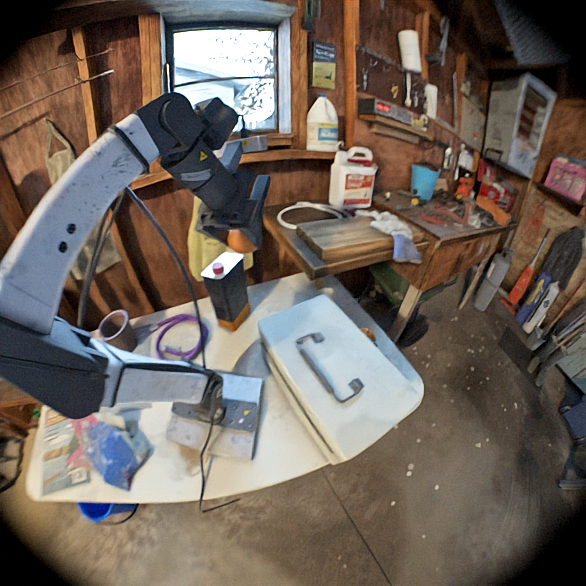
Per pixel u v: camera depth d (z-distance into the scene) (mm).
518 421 682
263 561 383
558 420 509
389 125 784
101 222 156
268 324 448
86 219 102
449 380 1123
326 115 705
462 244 789
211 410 326
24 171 306
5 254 396
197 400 289
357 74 616
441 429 872
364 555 377
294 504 660
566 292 851
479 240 881
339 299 704
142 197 752
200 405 299
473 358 1217
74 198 85
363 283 1782
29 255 60
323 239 605
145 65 325
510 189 1175
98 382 115
